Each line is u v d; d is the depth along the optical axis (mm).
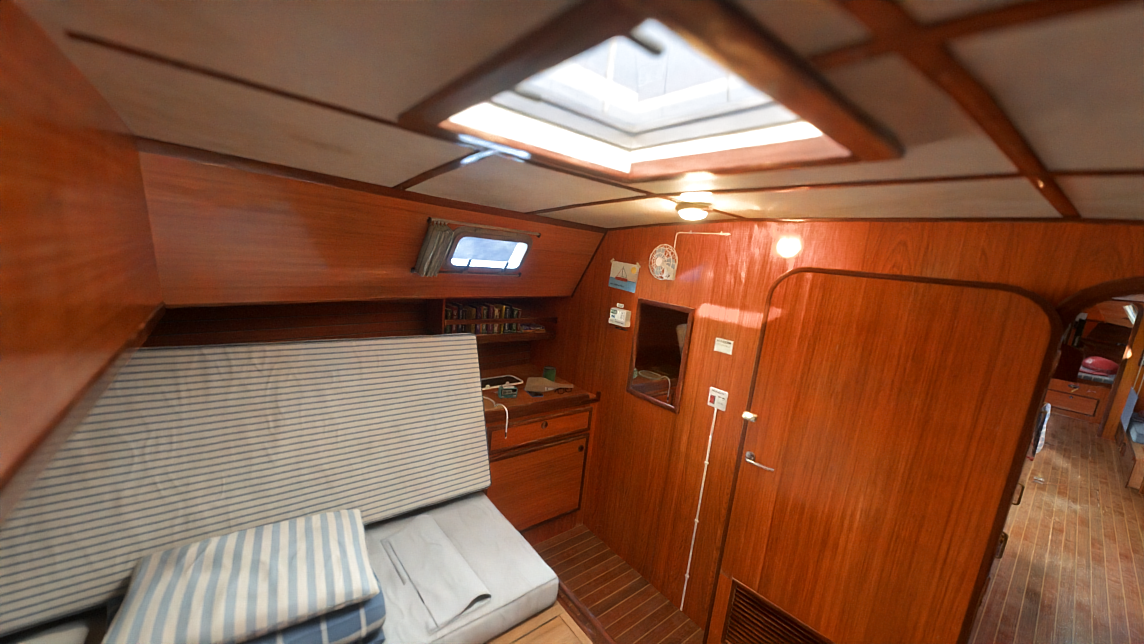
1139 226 982
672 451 2067
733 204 1395
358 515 1336
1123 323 6002
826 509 1455
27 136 446
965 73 390
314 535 1181
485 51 447
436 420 1716
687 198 1358
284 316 1948
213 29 456
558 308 2778
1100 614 2313
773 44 365
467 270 1959
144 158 973
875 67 403
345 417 1517
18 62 431
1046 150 585
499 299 2838
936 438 1237
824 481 1456
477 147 888
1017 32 323
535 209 1811
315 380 1481
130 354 806
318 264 1458
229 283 1297
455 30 408
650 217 1893
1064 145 556
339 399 1514
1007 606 2301
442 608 1257
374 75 546
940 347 1222
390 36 433
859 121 509
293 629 1002
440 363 1771
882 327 1319
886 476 1328
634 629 1920
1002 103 453
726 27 334
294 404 1430
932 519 1252
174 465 1229
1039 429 1949
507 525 1681
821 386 1449
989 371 1151
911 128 554
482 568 1433
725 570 1735
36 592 1036
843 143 586
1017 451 1118
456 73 514
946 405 1218
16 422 407
